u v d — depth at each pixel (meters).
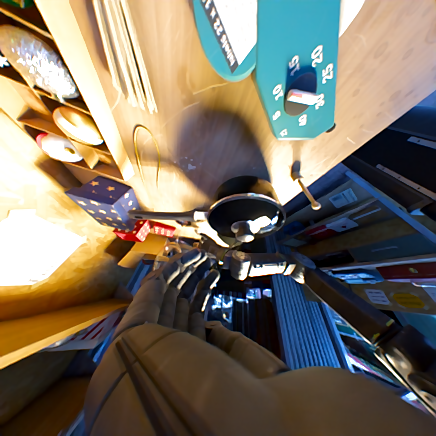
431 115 0.279
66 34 0.105
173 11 0.102
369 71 0.122
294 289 1.485
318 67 0.100
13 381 0.293
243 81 0.135
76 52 0.115
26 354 0.169
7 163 0.186
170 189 0.301
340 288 0.315
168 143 0.202
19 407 0.328
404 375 0.205
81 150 0.197
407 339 0.207
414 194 0.298
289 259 0.409
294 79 0.107
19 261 0.236
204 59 0.123
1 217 0.197
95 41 0.117
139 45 0.118
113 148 0.191
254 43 0.093
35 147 0.210
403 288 0.829
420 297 0.760
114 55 0.117
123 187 0.289
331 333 1.124
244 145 0.197
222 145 0.199
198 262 0.092
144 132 0.189
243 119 0.166
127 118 0.174
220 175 0.253
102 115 0.158
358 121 0.158
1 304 0.230
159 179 0.274
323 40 0.089
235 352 0.051
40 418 0.321
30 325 0.230
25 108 0.163
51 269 0.301
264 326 1.398
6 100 0.147
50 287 0.314
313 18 0.082
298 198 1.406
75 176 0.284
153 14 0.103
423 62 0.114
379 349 0.227
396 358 0.208
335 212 1.383
